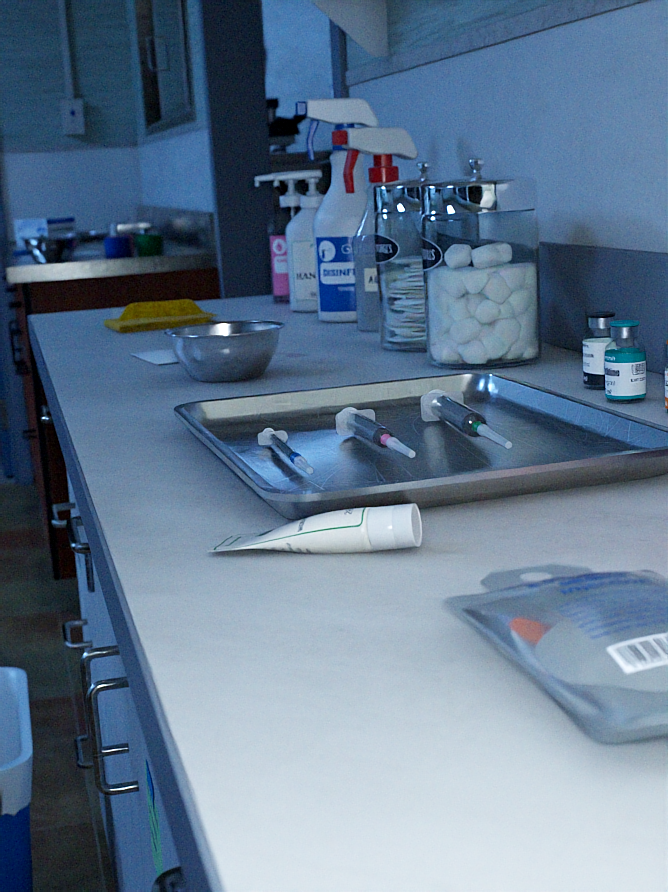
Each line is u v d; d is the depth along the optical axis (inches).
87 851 87.26
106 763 69.18
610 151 47.77
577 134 50.26
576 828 14.82
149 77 177.79
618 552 24.89
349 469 32.82
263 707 18.68
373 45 71.38
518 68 55.03
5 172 187.07
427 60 65.43
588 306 48.98
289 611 22.68
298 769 16.68
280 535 25.94
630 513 27.52
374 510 25.66
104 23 186.75
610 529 26.44
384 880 13.98
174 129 152.99
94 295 129.46
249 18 126.25
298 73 354.74
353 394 40.82
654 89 44.22
